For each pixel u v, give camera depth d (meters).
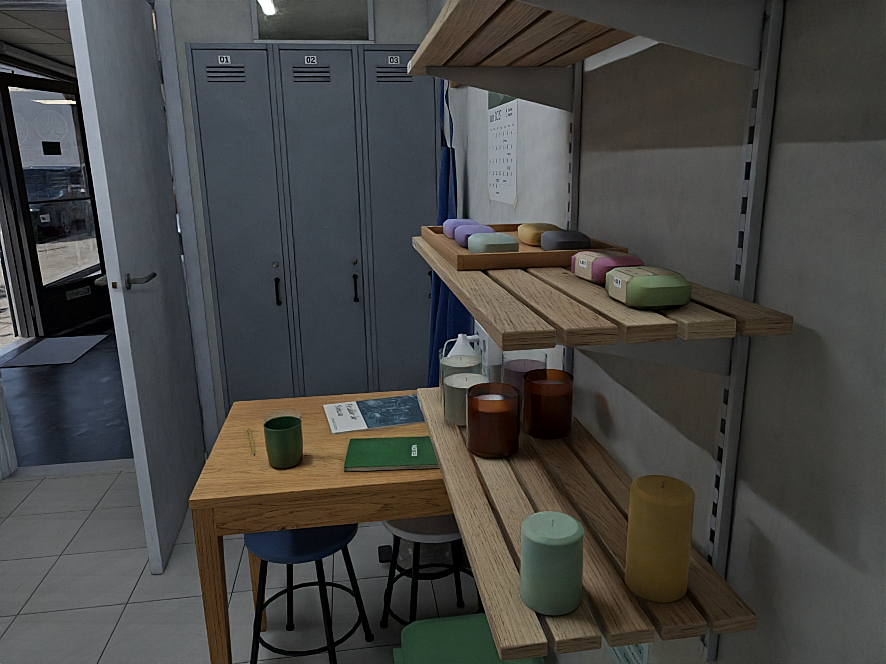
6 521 2.641
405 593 2.155
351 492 1.338
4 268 5.444
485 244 0.823
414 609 1.749
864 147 0.488
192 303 2.923
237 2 2.665
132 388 2.097
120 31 2.169
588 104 1.027
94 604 2.129
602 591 0.652
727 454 0.668
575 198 1.089
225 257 2.469
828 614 0.553
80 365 4.723
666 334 0.528
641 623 0.606
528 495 0.858
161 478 2.325
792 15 0.557
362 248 2.537
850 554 0.524
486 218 1.823
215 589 1.349
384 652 1.897
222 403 3.068
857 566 0.518
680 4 0.560
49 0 2.557
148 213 2.375
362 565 2.310
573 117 1.057
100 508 2.731
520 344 0.511
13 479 3.000
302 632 1.984
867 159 0.486
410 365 2.683
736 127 0.645
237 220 2.443
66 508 2.736
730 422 0.659
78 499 2.808
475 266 0.798
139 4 2.433
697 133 0.716
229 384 2.592
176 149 2.756
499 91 1.039
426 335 2.662
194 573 2.282
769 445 0.620
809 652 0.580
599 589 0.655
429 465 1.399
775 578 0.622
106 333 5.627
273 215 2.457
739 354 0.641
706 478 0.736
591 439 1.007
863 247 0.494
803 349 0.566
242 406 1.788
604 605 0.631
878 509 0.493
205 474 1.396
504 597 0.646
